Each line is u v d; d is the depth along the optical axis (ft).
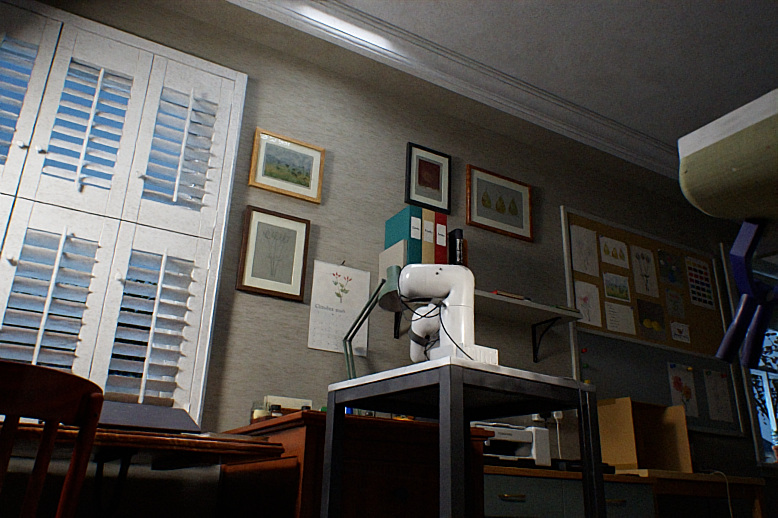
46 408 3.871
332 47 8.989
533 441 7.431
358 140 9.310
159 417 5.559
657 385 10.919
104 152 7.278
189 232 7.445
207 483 6.840
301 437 5.119
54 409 3.912
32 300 6.391
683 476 8.905
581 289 10.689
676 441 9.658
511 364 9.487
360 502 5.159
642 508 7.814
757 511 9.626
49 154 6.921
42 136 6.929
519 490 6.970
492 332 9.489
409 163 9.561
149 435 4.541
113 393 6.471
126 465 4.632
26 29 7.202
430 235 8.546
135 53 7.789
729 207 1.945
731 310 12.781
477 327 9.373
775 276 14.411
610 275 11.180
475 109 10.279
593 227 11.348
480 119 10.538
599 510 4.225
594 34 8.589
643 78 9.425
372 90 9.745
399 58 8.732
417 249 8.365
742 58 8.951
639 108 10.123
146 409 5.760
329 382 7.915
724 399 11.738
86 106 7.352
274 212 8.140
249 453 4.858
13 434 3.744
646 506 7.858
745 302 2.132
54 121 7.044
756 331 2.176
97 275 6.780
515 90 9.593
